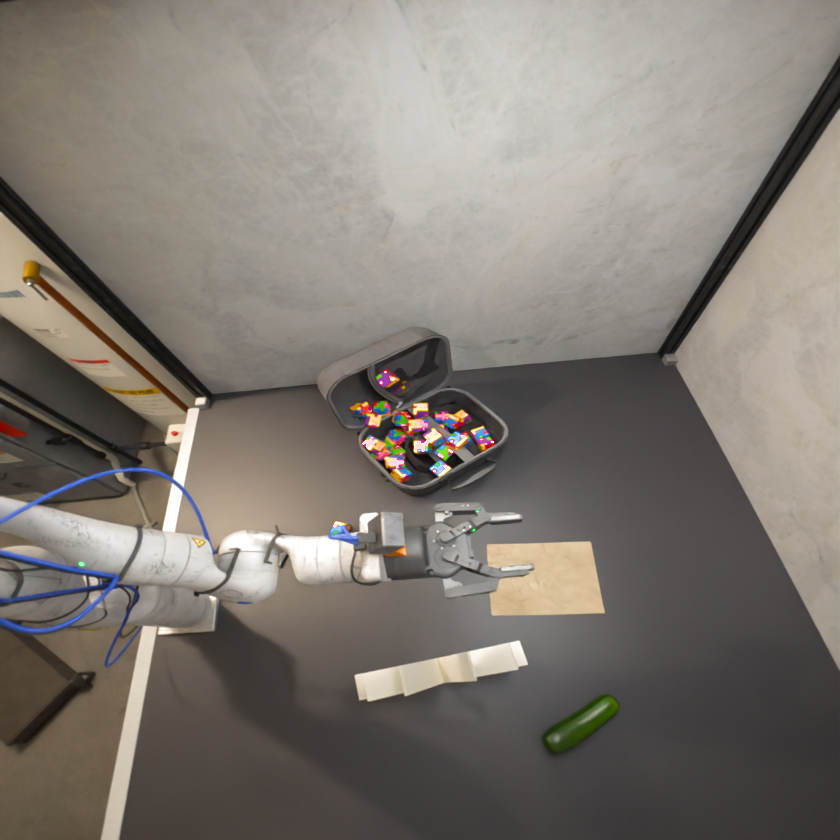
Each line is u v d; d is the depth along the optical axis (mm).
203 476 1169
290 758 817
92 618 642
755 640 878
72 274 857
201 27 553
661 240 930
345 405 1130
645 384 1247
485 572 558
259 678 896
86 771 1503
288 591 992
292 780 798
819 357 795
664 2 565
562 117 691
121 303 962
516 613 936
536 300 1071
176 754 830
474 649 904
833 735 783
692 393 1216
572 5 562
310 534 1063
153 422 1824
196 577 514
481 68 621
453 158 739
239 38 567
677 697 834
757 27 596
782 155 762
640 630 903
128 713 875
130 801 792
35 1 515
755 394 973
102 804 1448
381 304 1043
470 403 1172
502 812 755
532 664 882
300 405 1279
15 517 417
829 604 846
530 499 1079
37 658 1645
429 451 1064
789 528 926
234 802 784
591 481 1095
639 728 810
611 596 944
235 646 933
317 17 554
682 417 1180
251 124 665
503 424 1095
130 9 531
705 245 951
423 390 1155
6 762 1529
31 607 507
